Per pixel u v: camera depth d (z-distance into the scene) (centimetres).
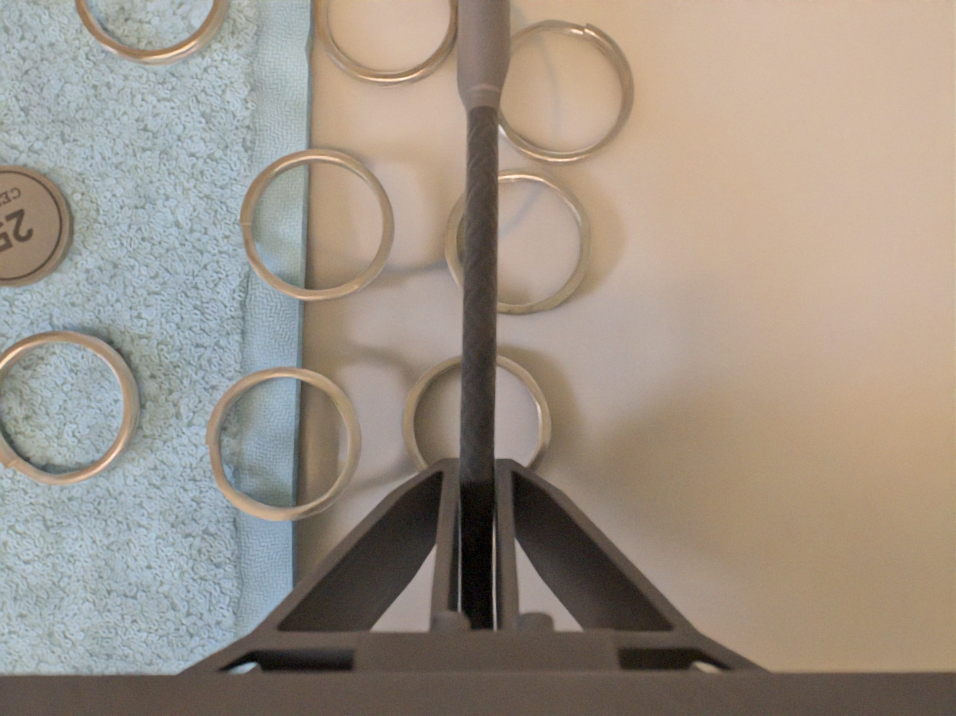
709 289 14.3
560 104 14.4
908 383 14.3
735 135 14.4
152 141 13.8
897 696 5.4
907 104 14.4
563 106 14.4
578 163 14.2
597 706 5.3
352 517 14.1
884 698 5.4
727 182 14.4
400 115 14.3
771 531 14.2
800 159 14.4
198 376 13.7
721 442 14.2
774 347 14.3
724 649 9.1
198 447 13.6
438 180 14.3
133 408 13.3
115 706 5.3
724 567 14.2
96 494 13.6
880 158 14.4
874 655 14.2
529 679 5.5
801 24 14.4
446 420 14.2
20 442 13.6
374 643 6.1
